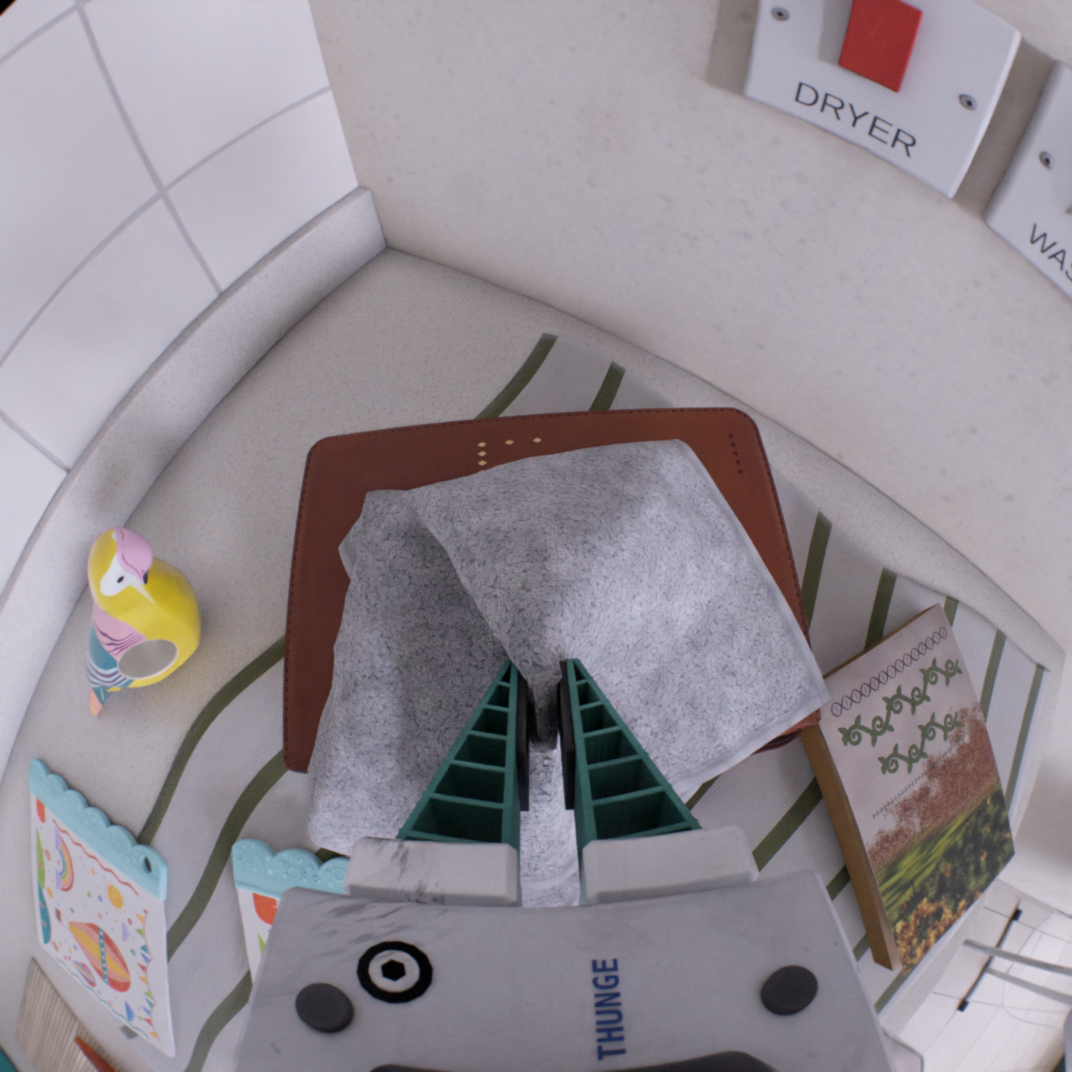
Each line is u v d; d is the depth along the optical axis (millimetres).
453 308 319
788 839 199
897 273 156
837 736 192
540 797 123
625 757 90
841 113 107
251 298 272
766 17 87
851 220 152
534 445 233
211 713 225
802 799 206
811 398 250
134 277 196
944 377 178
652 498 180
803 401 255
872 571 245
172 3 80
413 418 286
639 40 128
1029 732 202
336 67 196
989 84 56
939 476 223
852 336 200
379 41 170
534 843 126
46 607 221
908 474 240
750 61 108
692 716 168
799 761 213
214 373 281
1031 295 113
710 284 230
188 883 188
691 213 199
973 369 162
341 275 329
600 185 213
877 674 204
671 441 218
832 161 134
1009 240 99
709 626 184
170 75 121
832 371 225
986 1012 609
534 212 252
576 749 93
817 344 218
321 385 299
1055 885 538
